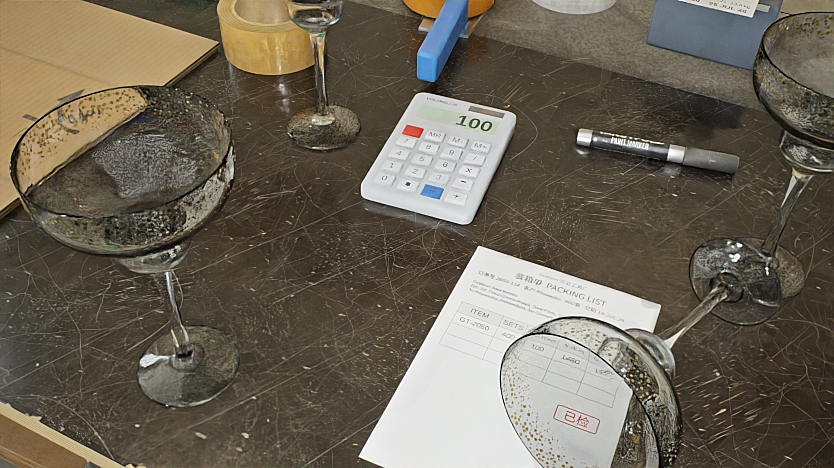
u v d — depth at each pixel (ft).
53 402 1.767
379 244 2.137
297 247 2.123
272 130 2.484
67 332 1.907
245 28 2.610
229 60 2.750
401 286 2.031
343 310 1.971
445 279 2.051
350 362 1.859
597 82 2.707
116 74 2.645
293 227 2.177
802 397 1.813
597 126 2.530
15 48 2.748
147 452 1.684
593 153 2.432
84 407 1.760
